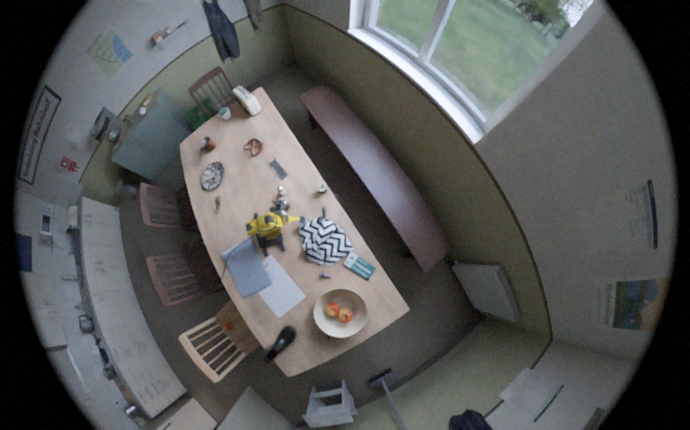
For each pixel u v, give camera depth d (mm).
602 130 159
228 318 1111
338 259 950
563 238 482
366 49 1016
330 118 1487
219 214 987
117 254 1331
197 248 1212
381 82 1155
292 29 1587
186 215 1263
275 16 1367
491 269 1045
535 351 642
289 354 833
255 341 1086
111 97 659
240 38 1397
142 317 1318
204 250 1213
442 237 1305
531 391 387
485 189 902
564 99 260
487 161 791
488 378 782
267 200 1015
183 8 597
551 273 593
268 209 1005
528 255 749
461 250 1458
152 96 1121
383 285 939
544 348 589
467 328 1523
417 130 1174
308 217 1003
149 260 798
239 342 1072
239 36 1363
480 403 615
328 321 855
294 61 2211
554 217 513
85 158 690
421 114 1041
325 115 1493
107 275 995
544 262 635
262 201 1013
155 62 872
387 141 1618
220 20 993
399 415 852
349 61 1273
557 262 541
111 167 1203
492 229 987
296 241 974
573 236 419
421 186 1548
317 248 909
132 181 1713
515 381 567
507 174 706
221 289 1386
